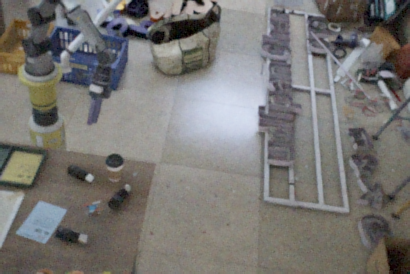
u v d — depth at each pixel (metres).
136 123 3.339
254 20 4.418
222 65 3.906
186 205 2.935
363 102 3.837
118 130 3.272
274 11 4.493
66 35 3.884
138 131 3.291
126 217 1.879
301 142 3.437
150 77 3.685
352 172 3.309
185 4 4.296
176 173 3.091
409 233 3.025
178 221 2.850
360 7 4.535
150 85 3.623
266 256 2.773
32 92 2.270
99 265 1.729
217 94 3.660
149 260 2.654
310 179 3.214
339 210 3.041
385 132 3.633
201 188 3.038
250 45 4.146
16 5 4.069
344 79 4.006
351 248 2.890
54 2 1.856
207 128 3.402
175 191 2.994
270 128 3.398
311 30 4.345
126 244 1.801
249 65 3.956
